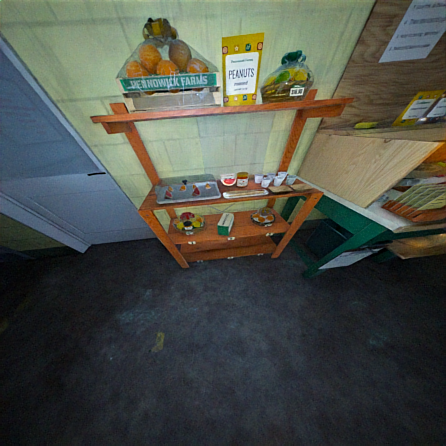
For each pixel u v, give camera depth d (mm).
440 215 506
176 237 1020
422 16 504
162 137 737
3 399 735
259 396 690
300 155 904
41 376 796
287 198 1217
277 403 670
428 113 657
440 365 736
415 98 611
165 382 748
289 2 461
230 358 807
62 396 730
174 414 663
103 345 893
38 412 693
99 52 500
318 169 824
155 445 602
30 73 521
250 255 1409
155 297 1123
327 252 1208
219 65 555
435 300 982
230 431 618
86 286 1242
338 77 622
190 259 1273
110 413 677
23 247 1378
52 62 507
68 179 1001
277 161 921
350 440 583
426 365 739
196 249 1369
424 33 537
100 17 446
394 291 1047
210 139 769
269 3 458
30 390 755
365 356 780
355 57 569
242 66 458
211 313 1004
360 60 577
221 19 473
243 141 796
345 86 639
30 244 1351
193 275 1264
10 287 1282
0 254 1653
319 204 906
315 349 816
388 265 1223
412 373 719
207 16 465
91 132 687
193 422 642
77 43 480
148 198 775
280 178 793
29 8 422
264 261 1339
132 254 1522
